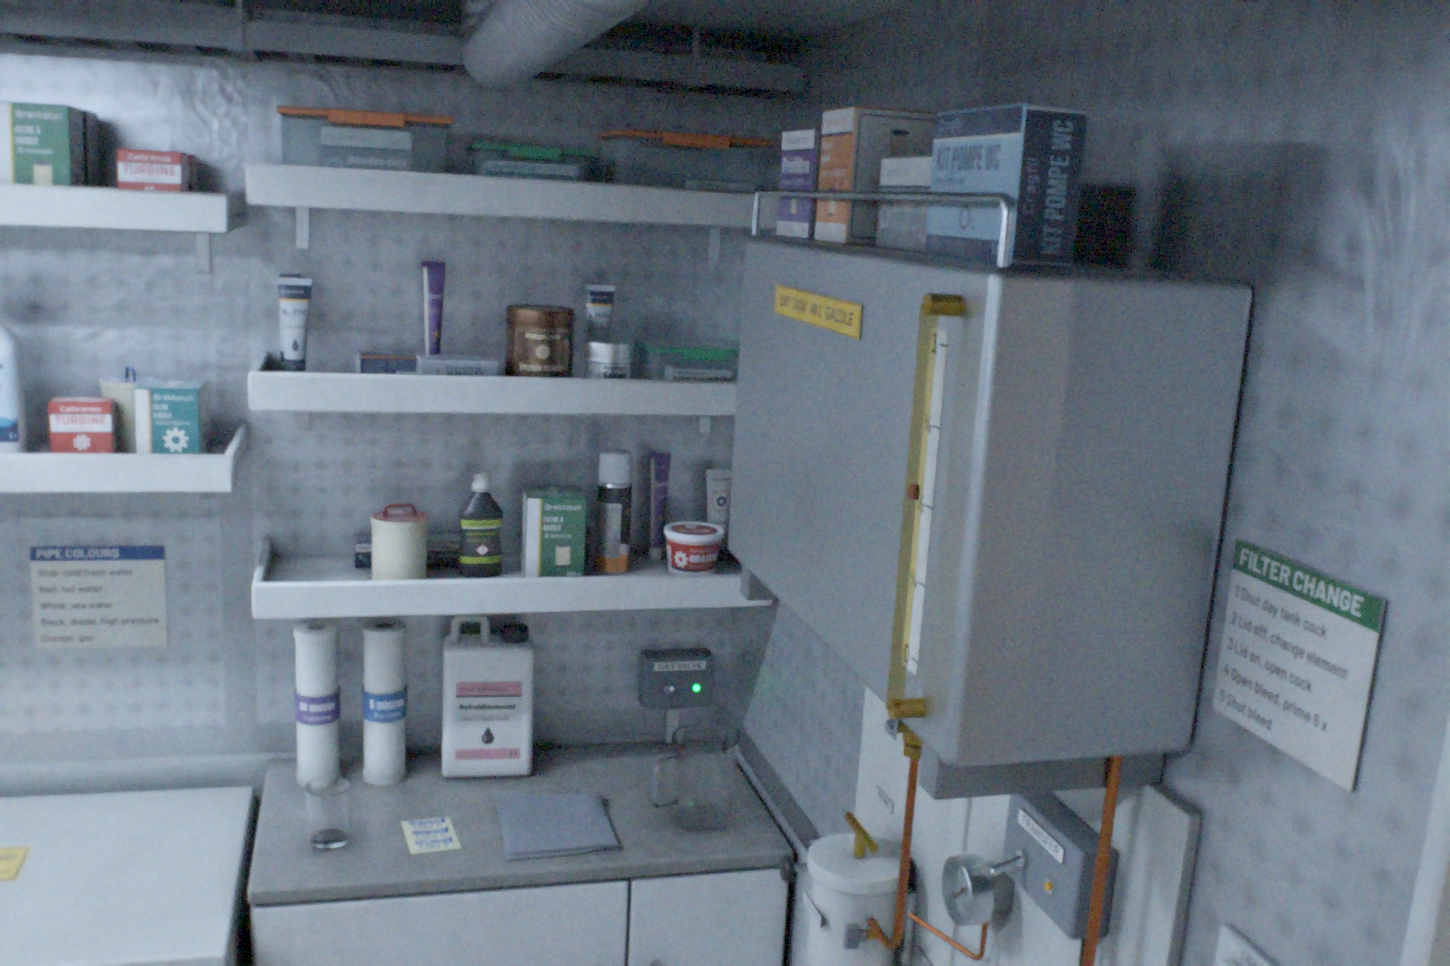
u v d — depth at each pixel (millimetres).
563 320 1884
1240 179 955
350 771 2079
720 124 2077
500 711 2062
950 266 949
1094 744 980
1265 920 927
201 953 1615
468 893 1796
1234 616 957
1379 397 823
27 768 2011
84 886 1747
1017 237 917
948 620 947
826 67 1808
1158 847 1031
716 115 2072
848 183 1214
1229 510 969
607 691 2234
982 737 953
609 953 1870
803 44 1902
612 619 2208
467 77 1963
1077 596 949
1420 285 790
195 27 1665
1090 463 928
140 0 1826
